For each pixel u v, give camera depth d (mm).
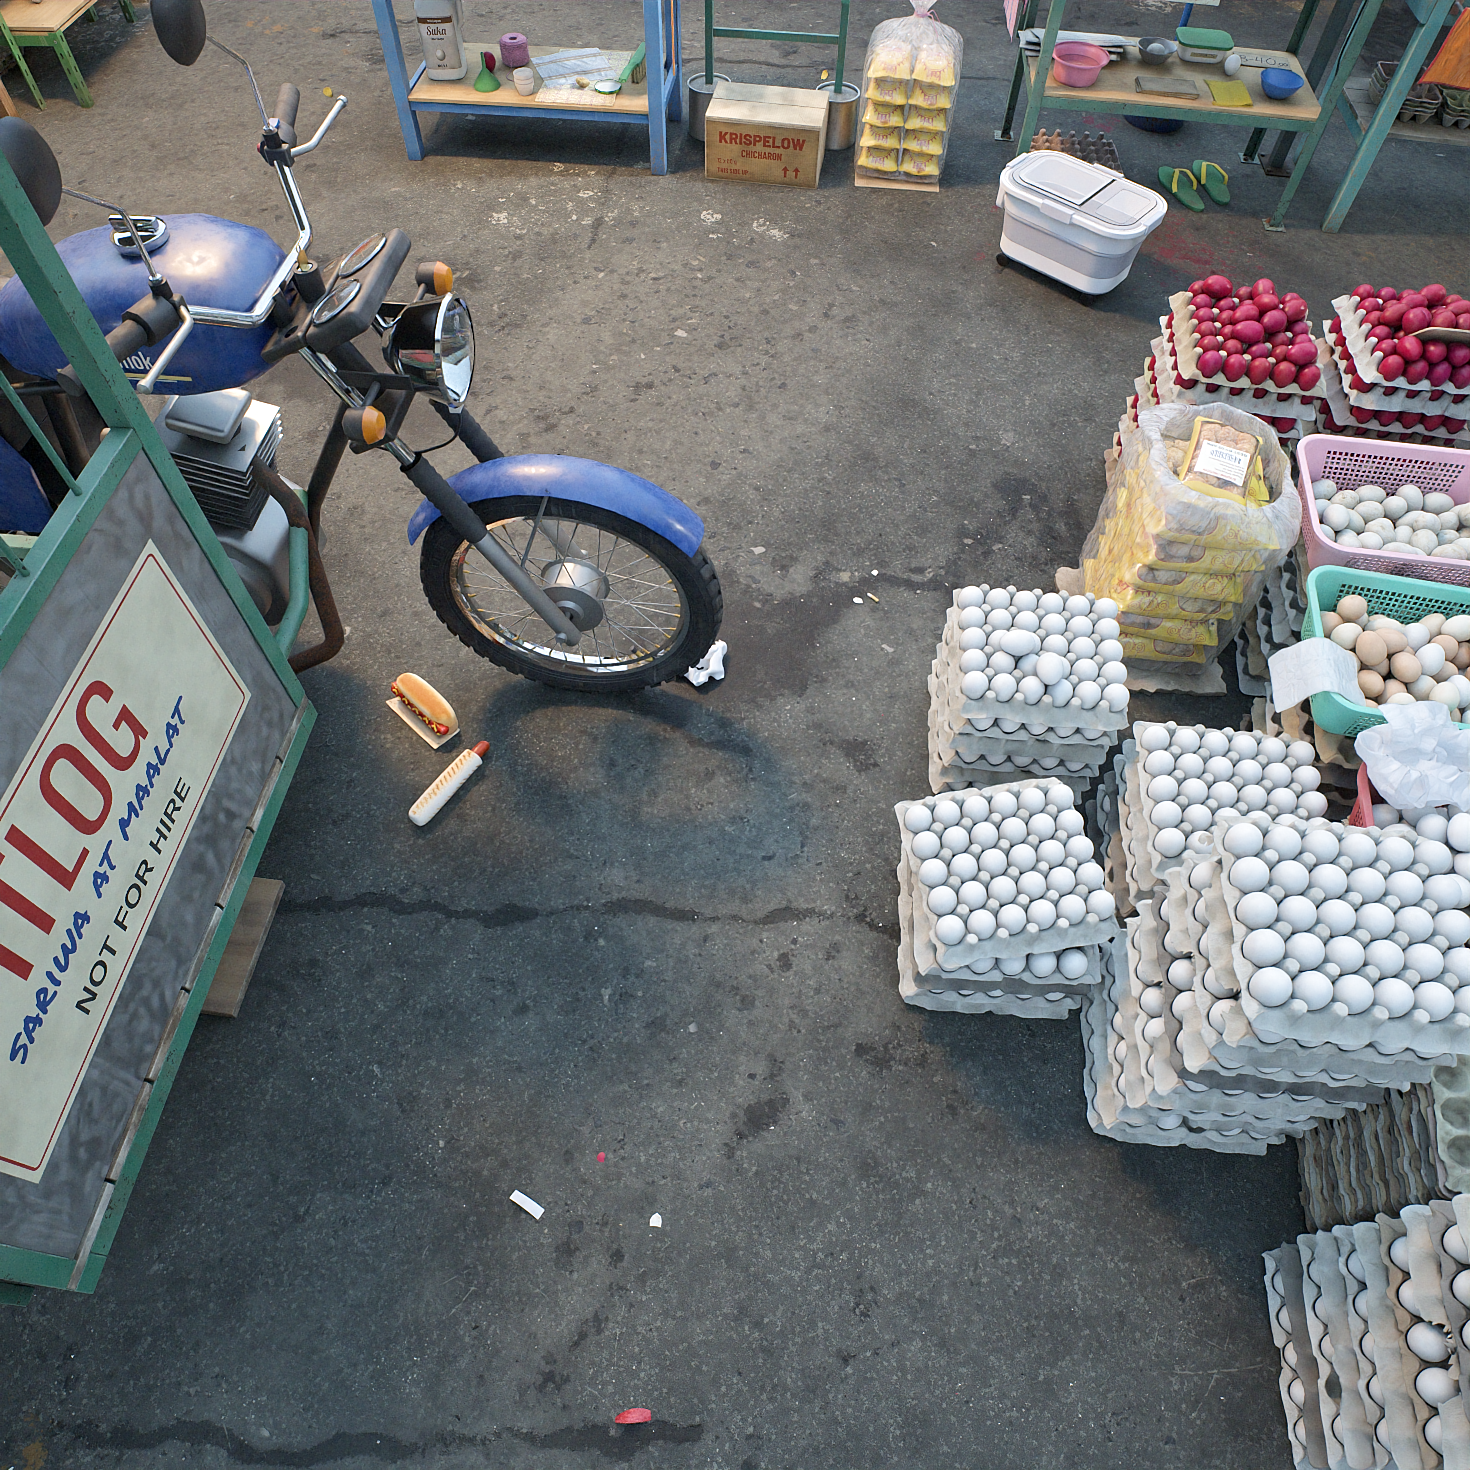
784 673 2130
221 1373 1422
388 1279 1496
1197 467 1784
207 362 1357
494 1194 1566
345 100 1489
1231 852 1275
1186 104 2865
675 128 3396
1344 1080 1286
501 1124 1624
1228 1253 1530
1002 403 2623
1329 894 1229
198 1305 1470
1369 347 2026
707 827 1928
